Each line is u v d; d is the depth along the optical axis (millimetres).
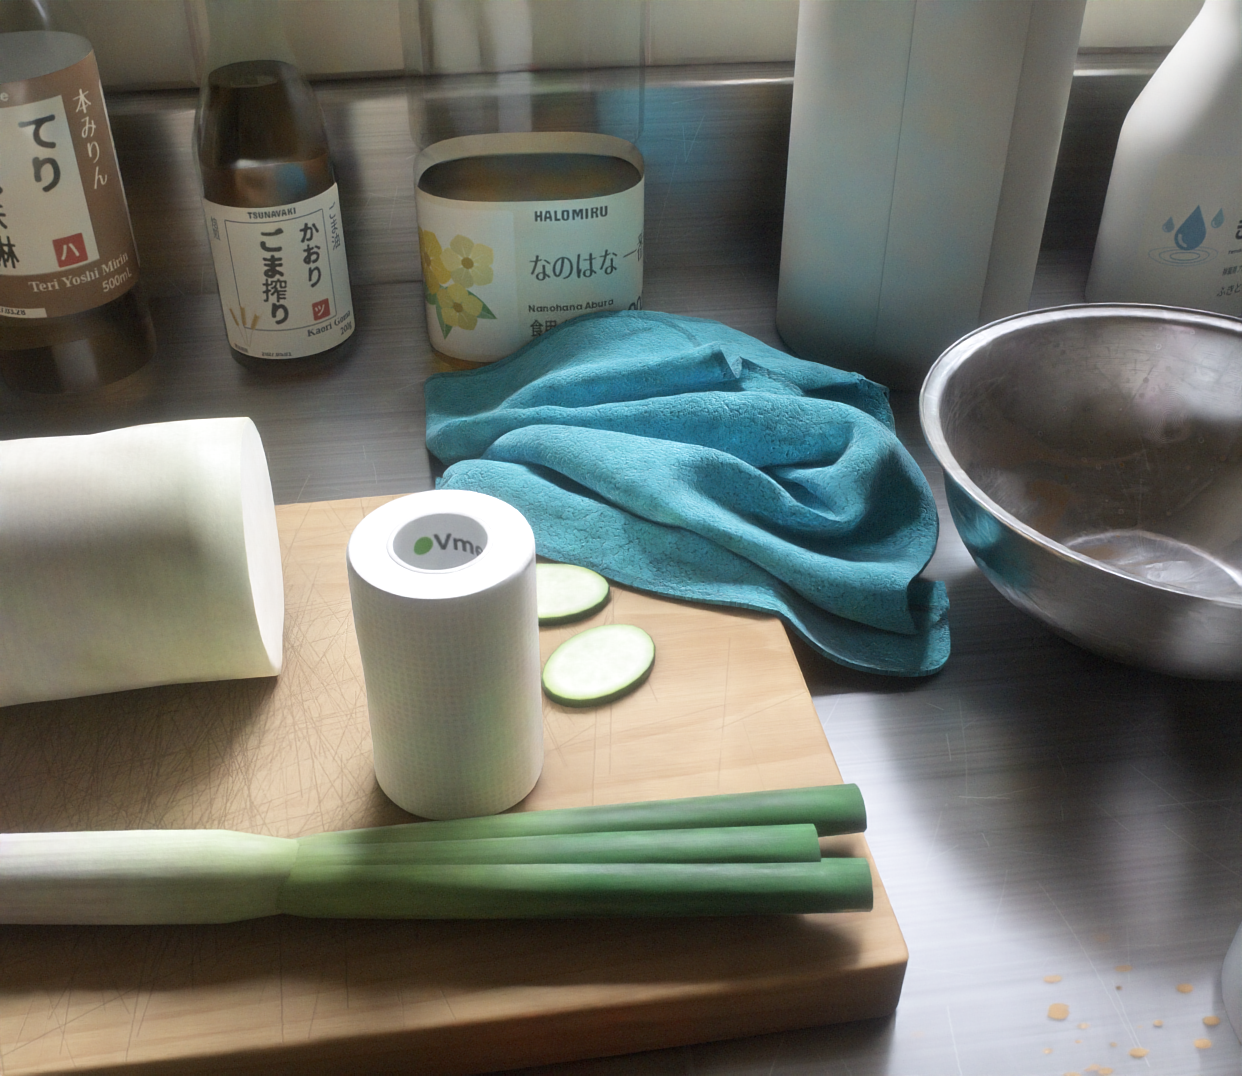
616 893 309
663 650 397
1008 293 542
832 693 415
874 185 510
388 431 532
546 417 475
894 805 378
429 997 304
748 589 415
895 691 415
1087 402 483
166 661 355
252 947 314
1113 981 332
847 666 414
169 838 313
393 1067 304
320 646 398
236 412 544
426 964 311
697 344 531
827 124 511
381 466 513
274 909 312
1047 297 626
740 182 628
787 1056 316
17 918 310
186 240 611
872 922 320
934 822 373
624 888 310
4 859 309
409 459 517
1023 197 516
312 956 312
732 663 393
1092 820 374
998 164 498
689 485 432
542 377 521
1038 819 374
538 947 315
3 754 363
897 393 556
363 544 314
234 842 313
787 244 565
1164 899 352
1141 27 628
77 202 504
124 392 557
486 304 538
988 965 336
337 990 305
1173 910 349
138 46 578
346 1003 302
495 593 303
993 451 470
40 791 352
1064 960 337
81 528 340
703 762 362
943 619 439
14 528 339
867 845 340
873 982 313
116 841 313
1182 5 623
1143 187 564
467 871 311
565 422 473
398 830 321
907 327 539
